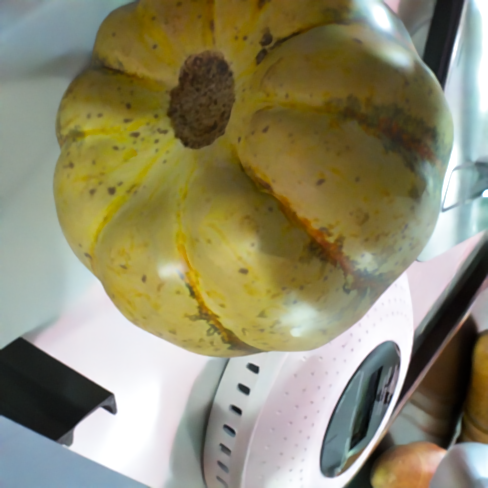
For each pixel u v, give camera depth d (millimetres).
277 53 189
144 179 199
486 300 610
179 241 188
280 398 336
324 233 184
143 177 199
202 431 350
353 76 180
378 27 195
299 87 181
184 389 327
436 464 525
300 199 180
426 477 520
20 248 233
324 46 182
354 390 363
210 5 201
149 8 203
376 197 182
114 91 203
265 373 333
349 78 180
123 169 200
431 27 383
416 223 194
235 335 202
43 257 241
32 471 68
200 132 199
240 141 189
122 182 199
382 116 183
